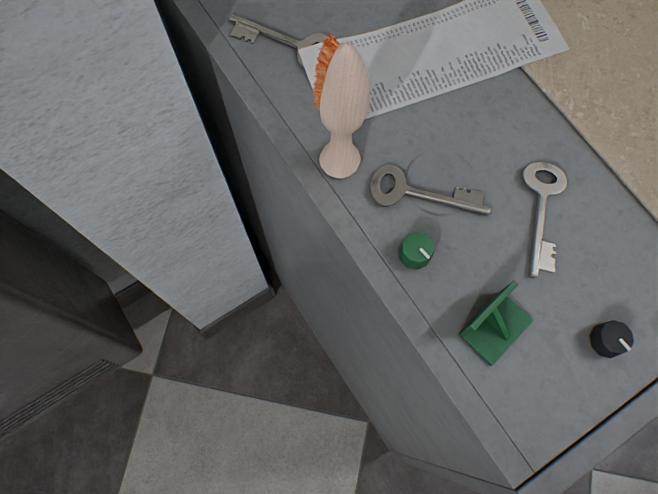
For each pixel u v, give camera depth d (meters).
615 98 0.450
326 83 0.321
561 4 0.479
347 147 0.398
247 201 0.855
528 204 0.423
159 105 0.453
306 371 1.117
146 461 1.060
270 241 0.880
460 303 0.399
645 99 0.450
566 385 0.382
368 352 0.598
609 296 0.402
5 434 0.848
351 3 0.480
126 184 0.520
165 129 0.485
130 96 0.425
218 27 0.470
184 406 1.092
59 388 0.812
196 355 1.123
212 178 0.605
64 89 0.381
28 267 0.612
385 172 0.425
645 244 0.415
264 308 1.155
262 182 0.602
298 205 0.485
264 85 0.453
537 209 0.418
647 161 0.433
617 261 0.410
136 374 1.110
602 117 0.444
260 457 1.065
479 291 0.402
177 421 1.083
